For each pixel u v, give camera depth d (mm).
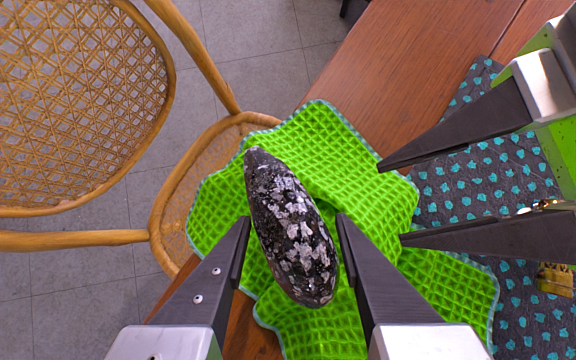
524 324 220
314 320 206
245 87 1052
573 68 77
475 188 236
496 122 86
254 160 108
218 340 67
